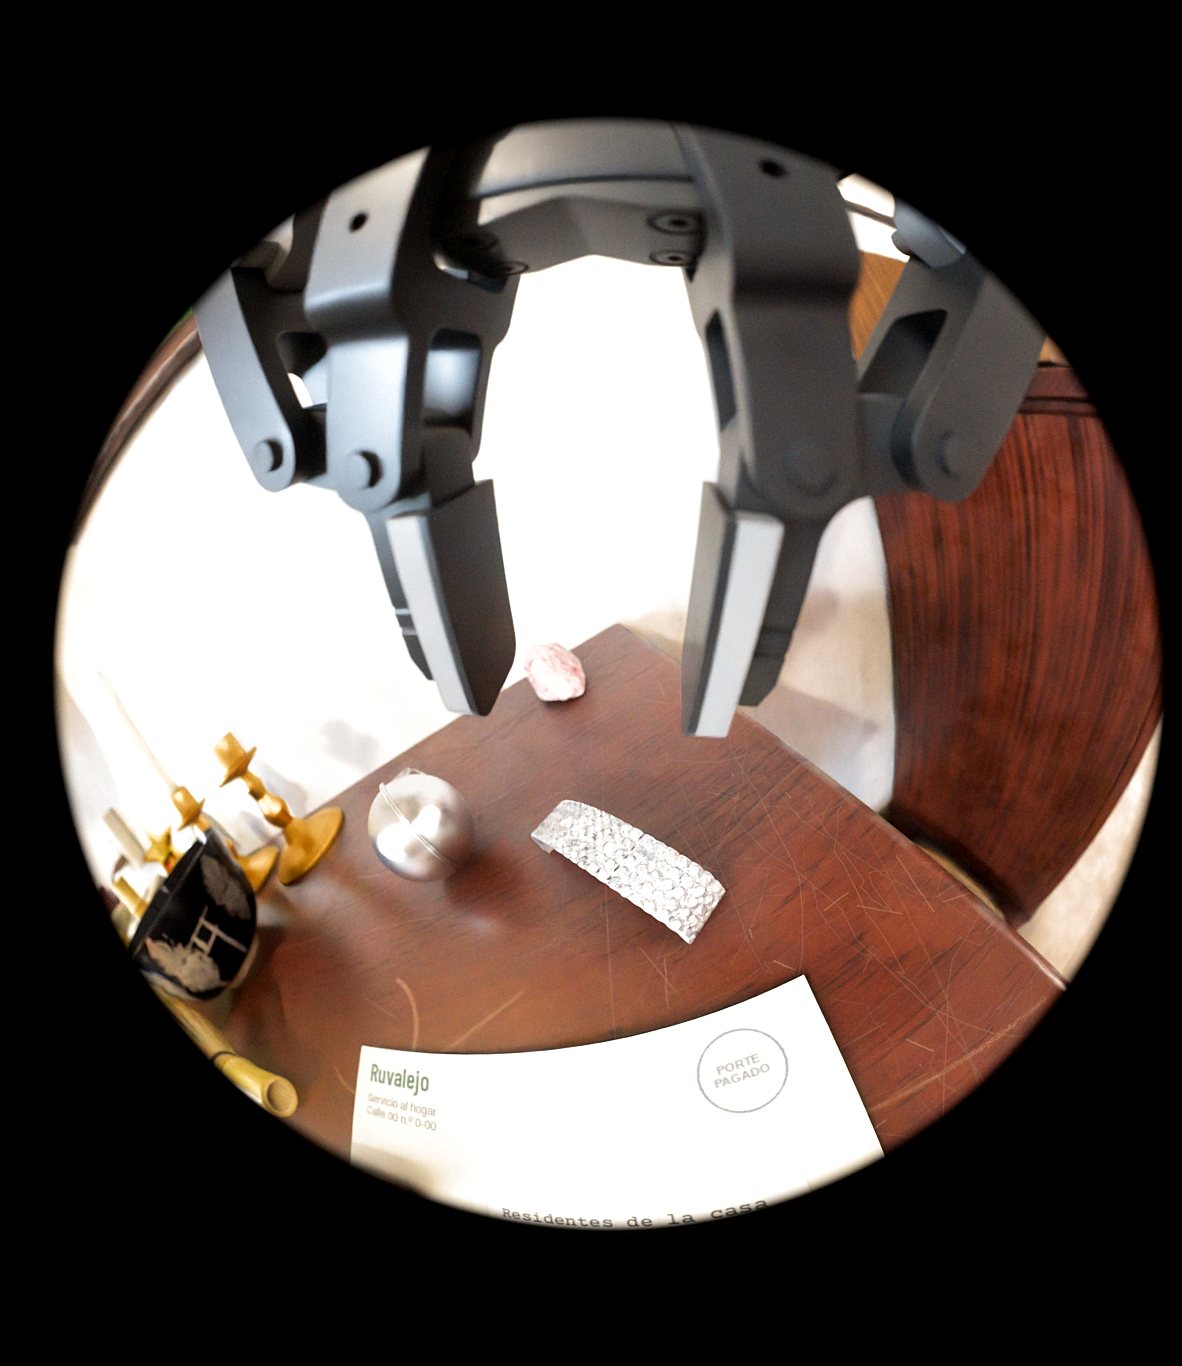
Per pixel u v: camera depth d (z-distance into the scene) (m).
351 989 0.103
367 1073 0.063
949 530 0.283
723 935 0.084
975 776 0.374
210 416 0.164
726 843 0.110
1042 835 0.248
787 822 0.105
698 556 0.057
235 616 0.244
